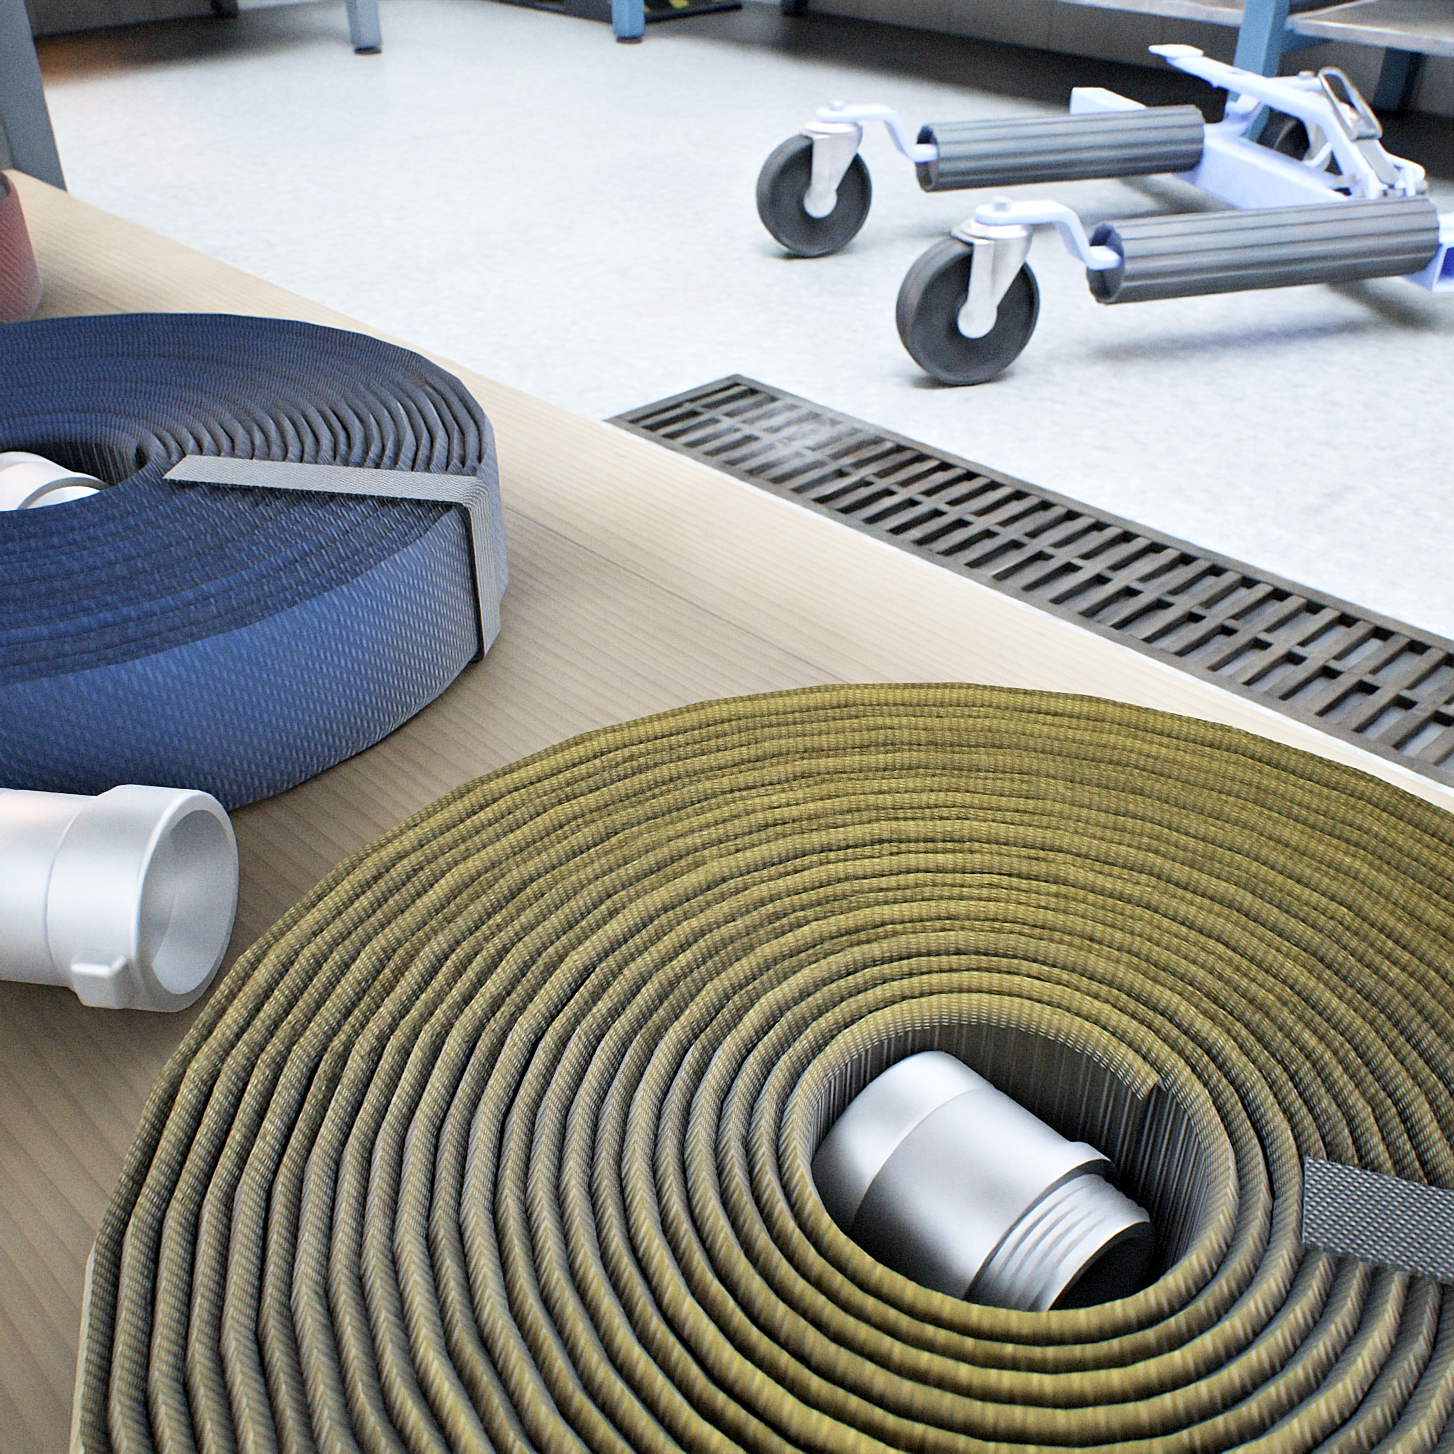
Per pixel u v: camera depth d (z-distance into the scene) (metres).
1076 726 0.444
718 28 2.793
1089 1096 0.347
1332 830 0.404
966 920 0.375
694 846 0.396
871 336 1.435
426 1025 0.339
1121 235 1.291
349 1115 0.324
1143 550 1.083
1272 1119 0.319
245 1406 0.264
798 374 1.353
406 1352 0.278
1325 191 1.514
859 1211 0.324
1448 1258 0.286
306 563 0.526
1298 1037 0.341
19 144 1.225
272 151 2.017
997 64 2.522
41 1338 0.351
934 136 1.600
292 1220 0.303
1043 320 1.474
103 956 0.394
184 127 2.129
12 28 1.187
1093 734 0.437
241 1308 0.282
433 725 0.562
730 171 1.939
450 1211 0.302
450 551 0.555
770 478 1.174
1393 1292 0.284
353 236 1.698
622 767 0.423
